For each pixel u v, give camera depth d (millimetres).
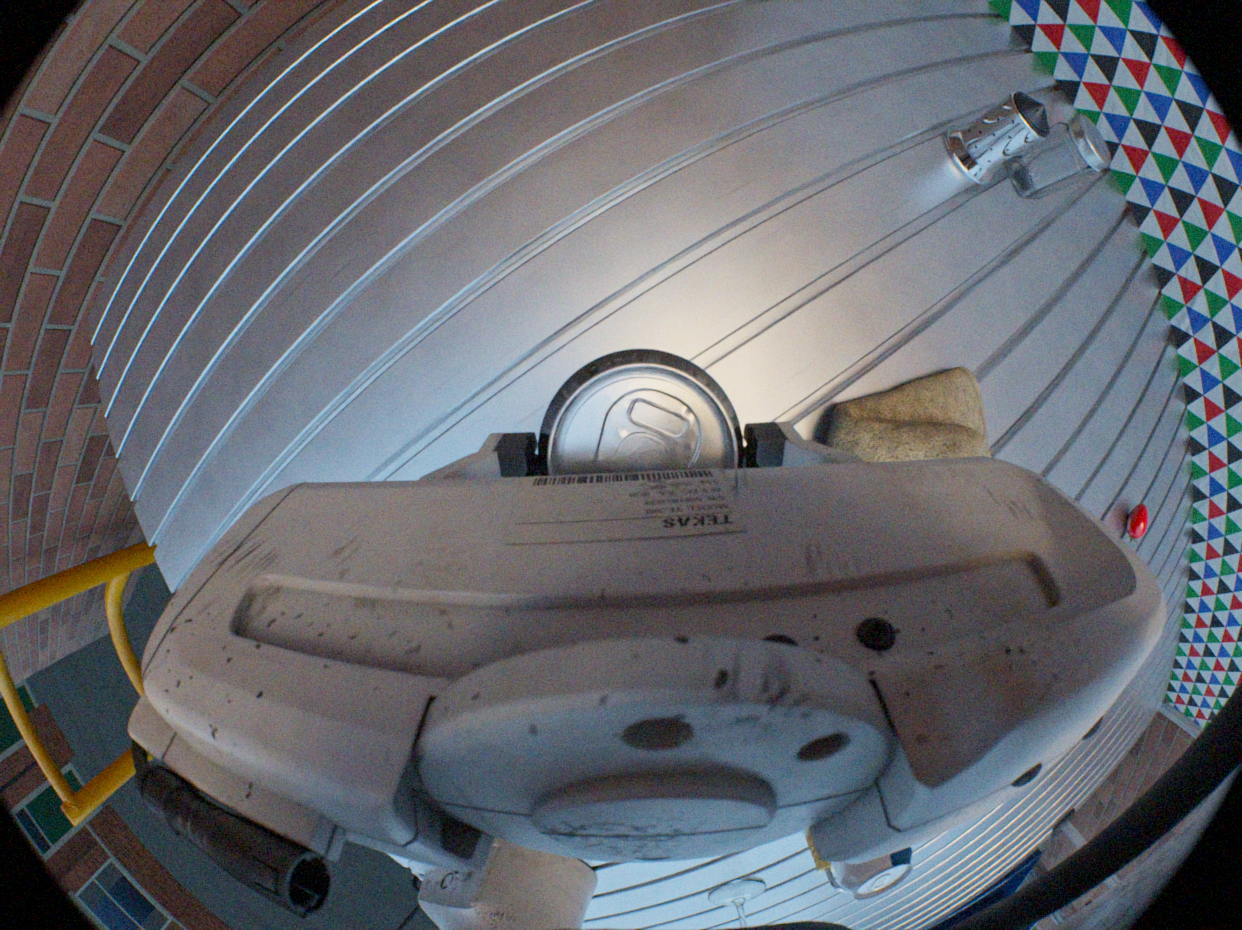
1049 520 61
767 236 259
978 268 252
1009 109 158
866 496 78
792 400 271
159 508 302
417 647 56
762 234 259
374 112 253
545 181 259
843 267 270
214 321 277
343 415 282
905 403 247
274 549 73
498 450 129
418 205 263
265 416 285
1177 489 257
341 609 62
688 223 260
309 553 72
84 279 288
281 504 88
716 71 254
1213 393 178
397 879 1356
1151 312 239
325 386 280
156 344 281
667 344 270
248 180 261
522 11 239
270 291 276
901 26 222
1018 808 321
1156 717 413
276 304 274
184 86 217
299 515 84
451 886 286
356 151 258
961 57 222
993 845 332
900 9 217
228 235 268
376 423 282
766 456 127
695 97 247
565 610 63
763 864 325
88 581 617
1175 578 271
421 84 250
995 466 82
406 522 81
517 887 274
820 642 53
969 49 217
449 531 78
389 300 272
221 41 204
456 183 261
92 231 249
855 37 229
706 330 268
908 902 348
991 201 243
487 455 126
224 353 288
